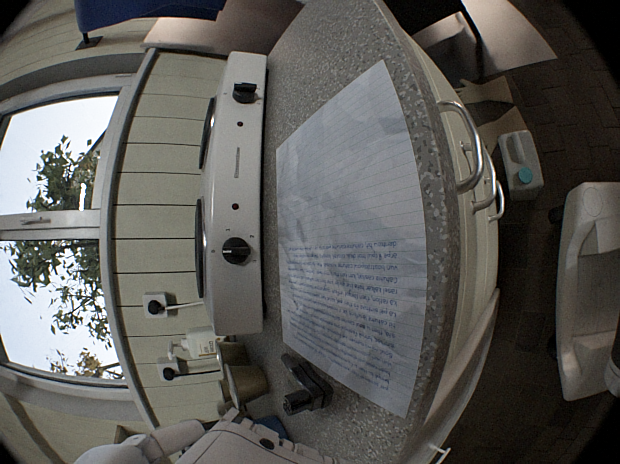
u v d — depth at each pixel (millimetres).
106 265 397
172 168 523
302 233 188
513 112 389
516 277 472
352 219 133
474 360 257
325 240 158
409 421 79
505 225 522
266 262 266
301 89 186
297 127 194
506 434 265
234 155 245
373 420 103
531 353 342
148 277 486
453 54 532
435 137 79
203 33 492
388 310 106
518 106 362
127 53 370
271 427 231
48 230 359
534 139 345
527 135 277
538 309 363
